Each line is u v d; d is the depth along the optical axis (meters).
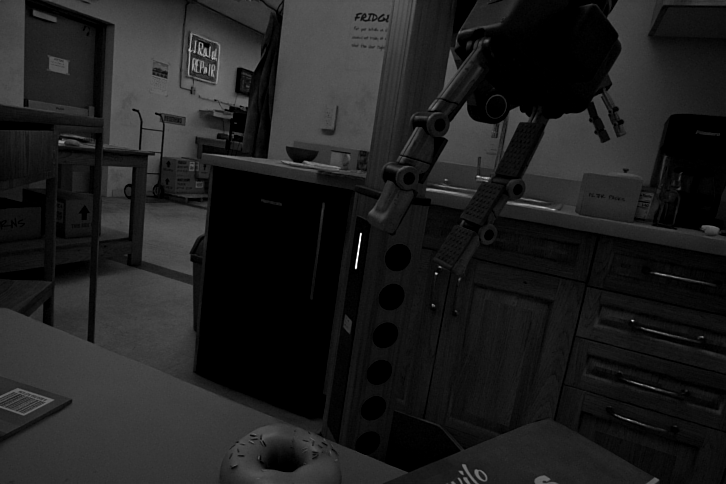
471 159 1.962
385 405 1.054
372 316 0.992
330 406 1.133
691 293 1.214
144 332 2.250
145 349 2.082
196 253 2.270
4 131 1.019
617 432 1.324
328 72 2.182
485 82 1.285
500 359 1.431
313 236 1.623
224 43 7.236
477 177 1.878
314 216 1.613
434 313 1.499
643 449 1.299
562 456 0.217
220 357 1.851
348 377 1.045
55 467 0.332
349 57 2.131
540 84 0.315
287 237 1.666
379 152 1.006
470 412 1.488
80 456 0.346
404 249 0.984
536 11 0.291
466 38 0.325
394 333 1.021
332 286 1.635
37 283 1.391
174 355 2.065
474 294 1.449
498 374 1.439
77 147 2.700
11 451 0.341
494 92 1.296
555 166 1.836
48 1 4.901
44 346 0.499
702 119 1.341
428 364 1.526
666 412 1.266
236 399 1.790
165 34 6.243
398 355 1.038
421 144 0.308
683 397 1.214
